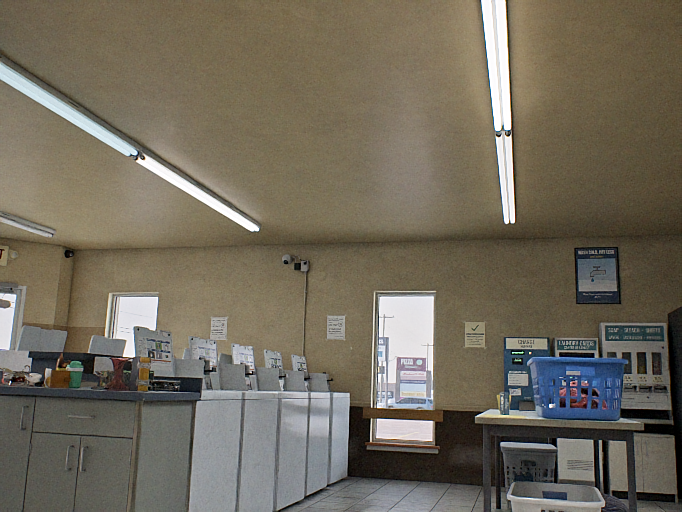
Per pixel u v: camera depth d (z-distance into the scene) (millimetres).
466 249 7536
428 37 3264
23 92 3840
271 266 8127
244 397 4503
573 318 7085
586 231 6978
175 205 6525
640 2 2904
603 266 7103
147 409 3292
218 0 3009
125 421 3226
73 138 4799
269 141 4731
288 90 3905
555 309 7152
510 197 5571
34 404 3381
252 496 4582
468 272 7478
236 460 4304
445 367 7337
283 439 5189
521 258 7354
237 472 4411
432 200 6049
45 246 8580
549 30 3159
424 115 4192
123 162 5292
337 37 3294
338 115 4239
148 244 8421
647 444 6335
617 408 2879
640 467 6312
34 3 3076
